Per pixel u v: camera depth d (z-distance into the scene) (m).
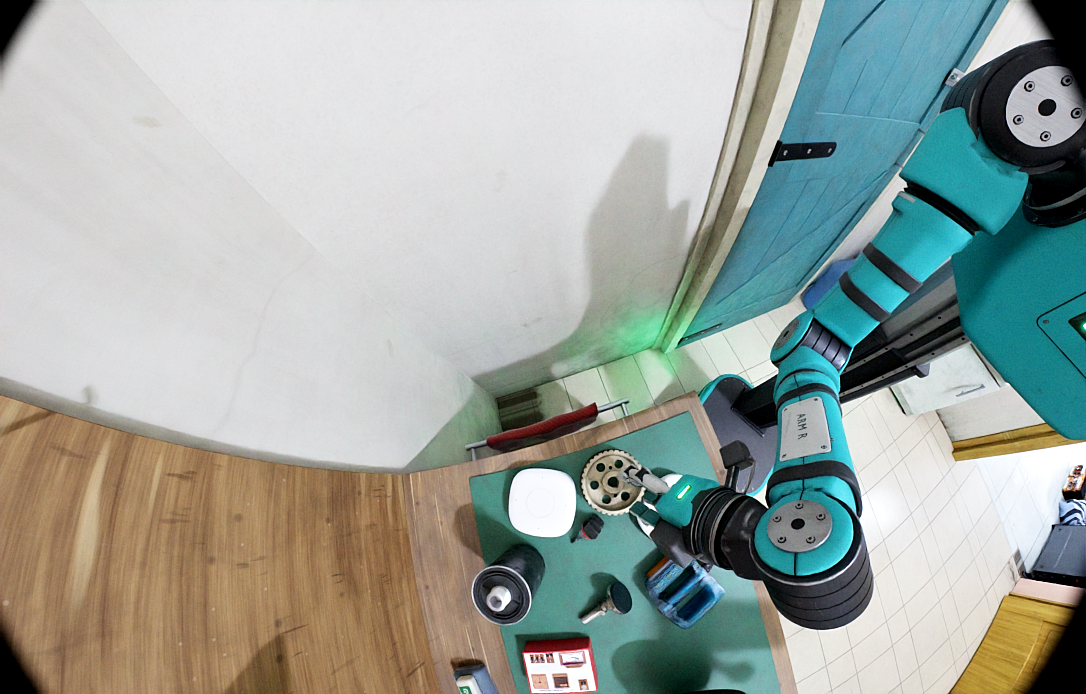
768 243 0.649
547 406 1.302
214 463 0.148
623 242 0.614
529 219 0.501
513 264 0.601
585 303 0.814
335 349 0.407
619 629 0.252
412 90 0.248
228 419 0.187
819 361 0.189
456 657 0.266
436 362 0.824
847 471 0.092
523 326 0.843
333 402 0.367
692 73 0.271
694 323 1.035
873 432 0.724
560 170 0.418
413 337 0.722
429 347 0.807
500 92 0.282
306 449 0.284
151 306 0.119
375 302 0.576
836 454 0.107
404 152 0.322
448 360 0.911
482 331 0.809
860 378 0.330
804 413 0.159
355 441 0.386
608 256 0.649
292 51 0.146
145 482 0.080
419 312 0.657
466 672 0.238
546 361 1.122
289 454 0.254
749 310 1.092
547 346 1.004
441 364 0.857
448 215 0.446
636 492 0.339
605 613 0.256
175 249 0.145
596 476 0.366
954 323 0.131
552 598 0.297
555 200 0.474
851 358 0.334
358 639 0.192
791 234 0.625
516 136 0.348
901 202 0.100
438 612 0.312
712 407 0.865
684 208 0.544
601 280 0.731
